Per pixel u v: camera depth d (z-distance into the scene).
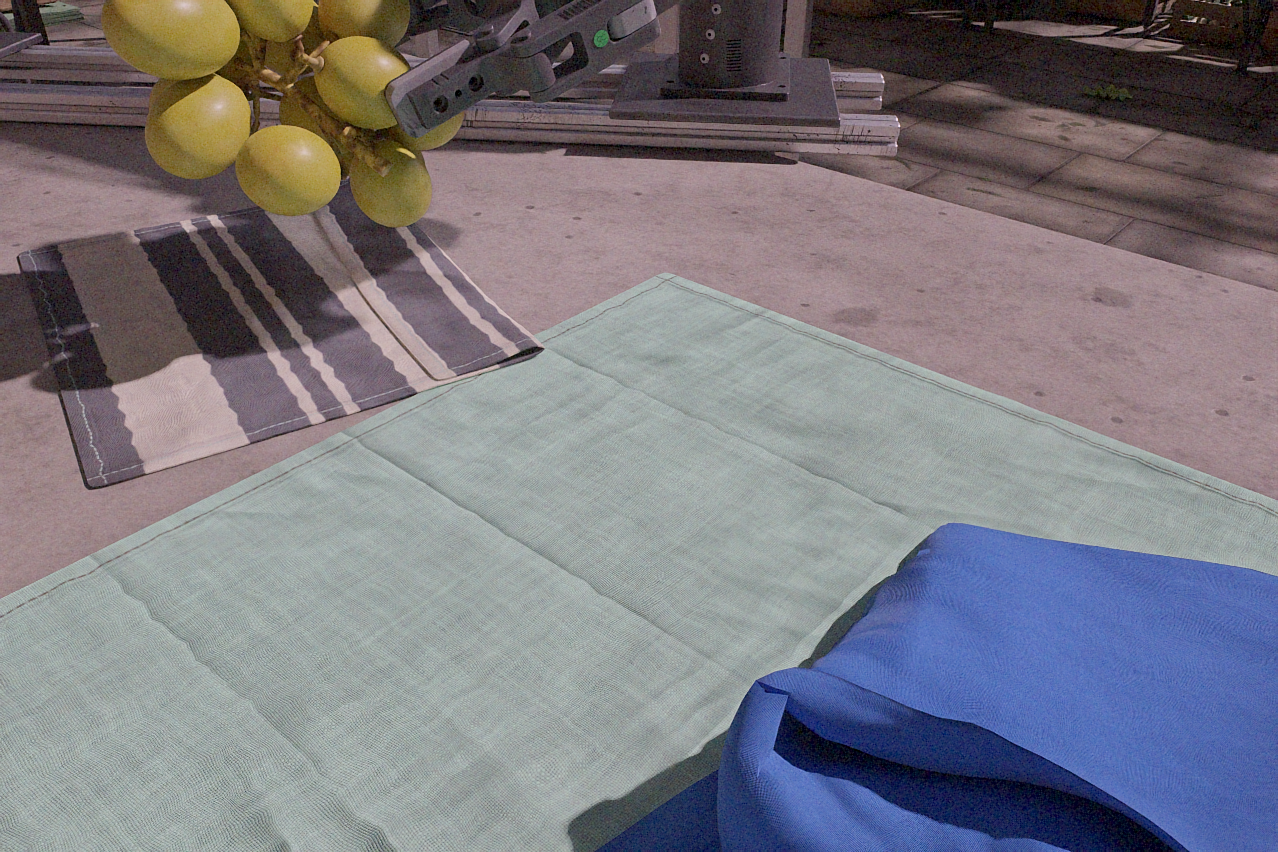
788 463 0.360
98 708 0.268
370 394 0.397
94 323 0.443
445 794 0.247
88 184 0.583
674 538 0.327
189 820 0.241
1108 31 4.337
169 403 0.390
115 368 0.412
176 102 0.367
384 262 0.485
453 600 0.303
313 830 0.239
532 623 0.295
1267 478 0.358
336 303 0.460
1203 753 0.251
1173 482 0.354
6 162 0.612
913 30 4.328
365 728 0.264
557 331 0.441
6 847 0.235
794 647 0.288
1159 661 0.279
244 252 0.505
